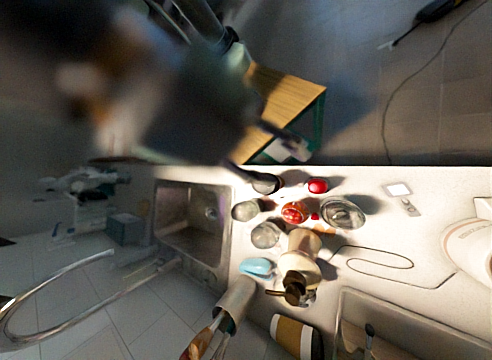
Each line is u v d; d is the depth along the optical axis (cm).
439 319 20.5
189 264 49.9
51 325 33.2
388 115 89.9
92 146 178.3
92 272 50.6
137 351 29.1
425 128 81.2
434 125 79.5
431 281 21.1
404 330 21.9
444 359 19.8
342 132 102.5
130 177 80.5
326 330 27.7
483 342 18.1
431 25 82.2
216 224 66.8
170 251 56.5
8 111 129.2
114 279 47.8
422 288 21.5
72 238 73.4
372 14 97.1
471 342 18.1
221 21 175.8
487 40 71.7
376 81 93.9
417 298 21.7
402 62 87.8
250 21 152.5
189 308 38.8
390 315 22.8
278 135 7.8
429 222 21.5
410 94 85.2
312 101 37.6
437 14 78.2
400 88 87.6
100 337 31.2
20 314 35.4
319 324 28.4
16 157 134.0
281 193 33.9
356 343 22.2
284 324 28.9
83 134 171.0
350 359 24.8
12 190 133.2
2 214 69.4
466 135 73.5
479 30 73.1
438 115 78.9
